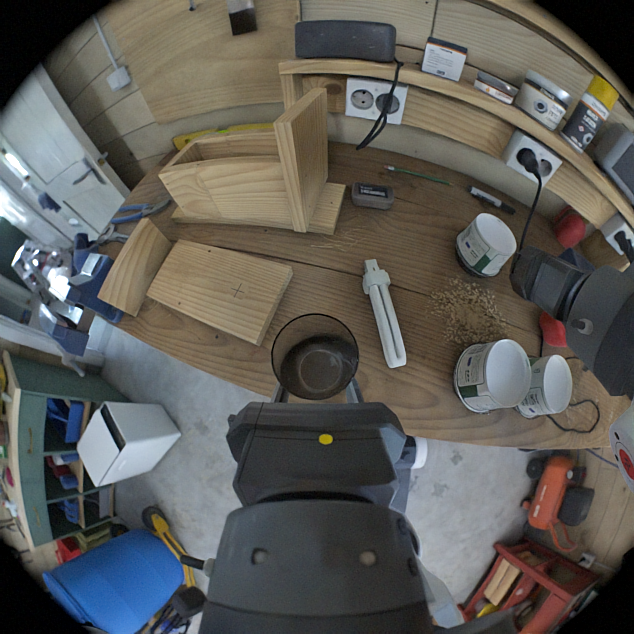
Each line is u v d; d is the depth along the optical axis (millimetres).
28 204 822
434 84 169
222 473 995
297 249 343
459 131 251
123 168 601
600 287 77
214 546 823
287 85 228
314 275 327
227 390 1144
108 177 445
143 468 867
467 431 249
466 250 291
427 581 209
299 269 331
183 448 1034
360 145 231
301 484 79
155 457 928
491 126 210
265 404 139
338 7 121
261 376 283
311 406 139
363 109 254
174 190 287
